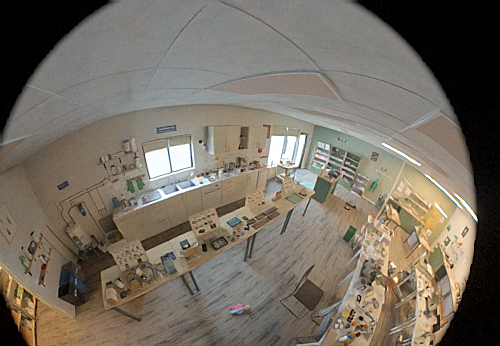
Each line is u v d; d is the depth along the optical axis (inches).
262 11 3.86
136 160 90.29
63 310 34.12
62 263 56.57
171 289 82.29
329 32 4.12
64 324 31.78
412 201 112.70
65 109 13.38
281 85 30.69
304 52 10.39
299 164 284.32
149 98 44.92
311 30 5.01
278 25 5.77
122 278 52.18
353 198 200.15
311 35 5.91
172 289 82.40
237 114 129.39
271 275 95.09
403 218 127.33
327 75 15.50
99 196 85.30
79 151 57.33
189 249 71.54
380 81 7.41
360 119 40.20
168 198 108.60
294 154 245.56
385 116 19.63
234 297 81.74
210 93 54.03
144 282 53.25
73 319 39.74
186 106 95.45
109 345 39.63
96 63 6.18
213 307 75.56
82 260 82.43
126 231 96.24
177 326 62.93
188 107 97.02
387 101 11.62
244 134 143.18
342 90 19.71
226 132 121.58
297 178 241.69
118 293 45.60
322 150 248.16
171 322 64.29
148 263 61.78
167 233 123.58
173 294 79.61
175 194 111.44
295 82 25.04
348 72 10.75
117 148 79.02
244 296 82.43
